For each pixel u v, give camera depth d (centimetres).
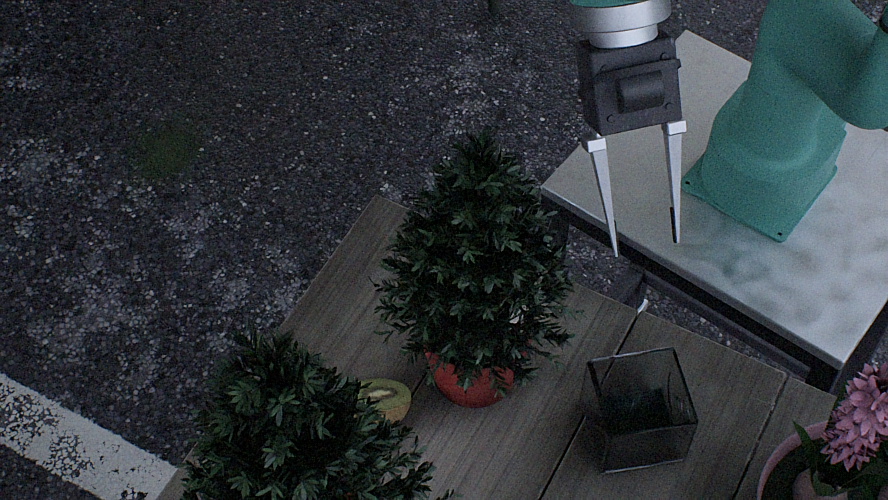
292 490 74.1
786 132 126.3
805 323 128.1
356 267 125.5
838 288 130.6
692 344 120.1
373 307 122.8
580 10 96.1
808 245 133.8
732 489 111.4
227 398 77.3
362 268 125.5
